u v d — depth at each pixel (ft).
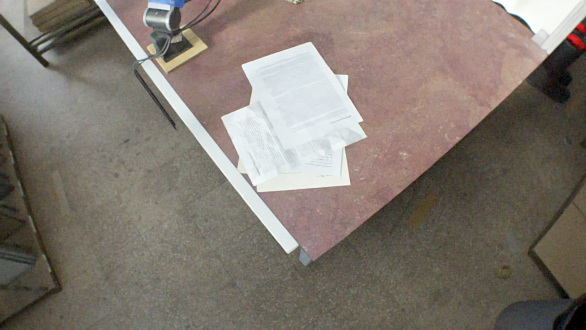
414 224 4.540
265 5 3.178
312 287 4.325
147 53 3.035
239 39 3.017
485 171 4.770
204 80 2.860
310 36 2.984
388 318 4.098
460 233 4.450
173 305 4.317
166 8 2.493
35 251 4.383
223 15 3.158
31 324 4.233
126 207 4.888
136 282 4.455
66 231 4.786
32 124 5.613
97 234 4.747
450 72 2.767
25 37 5.595
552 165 4.722
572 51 4.126
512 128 5.017
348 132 2.589
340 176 2.462
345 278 4.342
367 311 4.155
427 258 4.359
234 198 4.853
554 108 5.120
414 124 2.590
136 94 5.665
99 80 5.863
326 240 2.296
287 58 2.895
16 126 5.631
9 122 5.686
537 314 3.138
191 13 3.204
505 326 3.615
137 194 4.957
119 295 4.389
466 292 4.132
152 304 4.330
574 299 2.851
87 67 6.022
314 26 3.031
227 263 4.508
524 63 2.782
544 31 2.831
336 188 2.432
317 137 2.581
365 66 2.825
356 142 2.558
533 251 4.084
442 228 4.499
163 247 4.632
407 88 2.720
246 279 4.413
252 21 3.099
